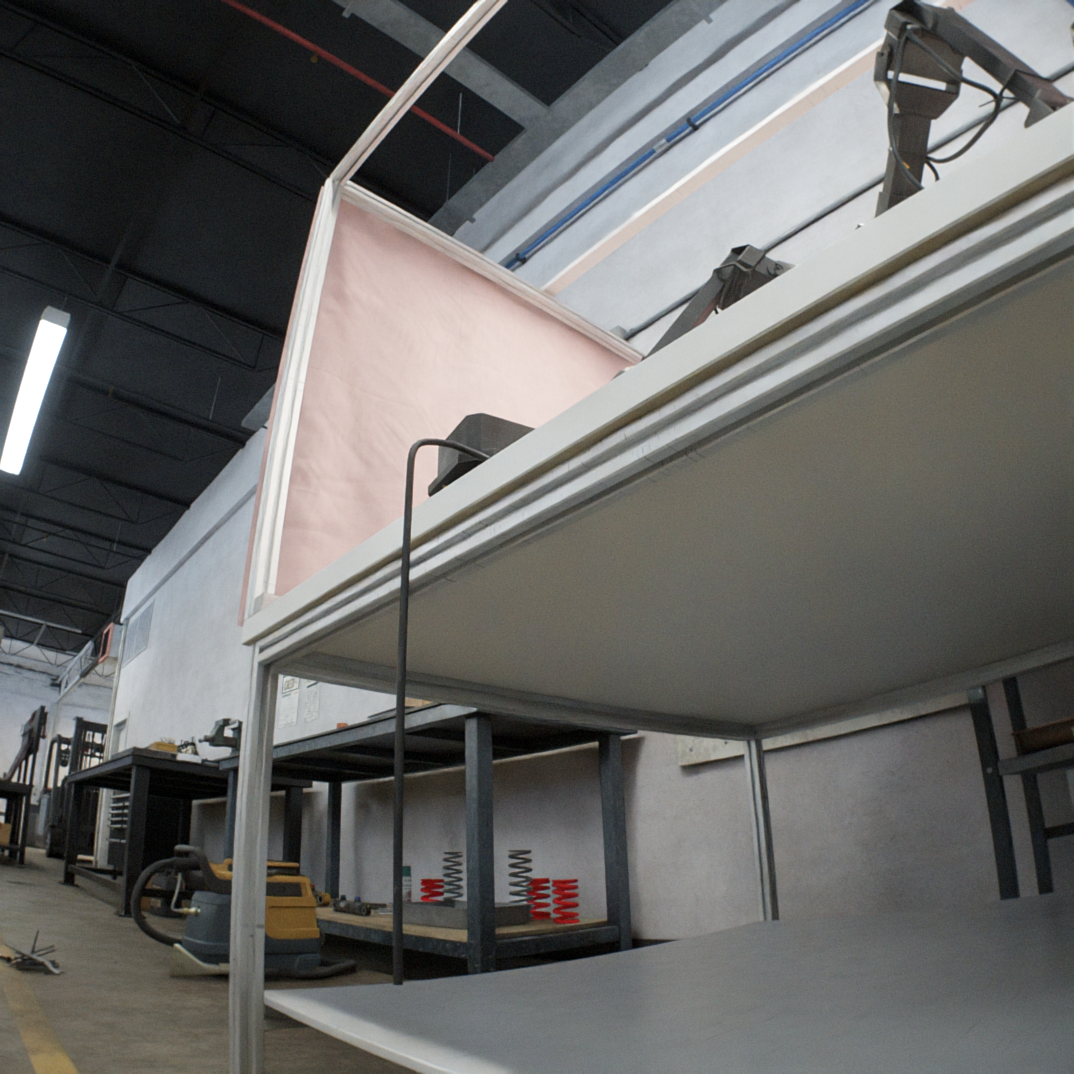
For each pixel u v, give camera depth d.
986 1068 0.331
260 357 6.021
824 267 0.382
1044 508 0.625
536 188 4.197
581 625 0.881
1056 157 0.280
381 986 0.840
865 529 0.656
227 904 1.966
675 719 1.423
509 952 1.866
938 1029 0.437
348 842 3.806
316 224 1.307
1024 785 1.481
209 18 3.274
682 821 2.311
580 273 1.655
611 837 2.318
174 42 3.381
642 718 1.369
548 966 1.018
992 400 0.463
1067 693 1.531
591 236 3.729
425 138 4.161
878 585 0.797
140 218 4.520
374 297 1.382
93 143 3.891
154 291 5.218
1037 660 1.157
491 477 0.581
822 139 2.668
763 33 3.013
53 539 9.129
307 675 0.952
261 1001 0.722
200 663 6.684
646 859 2.366
